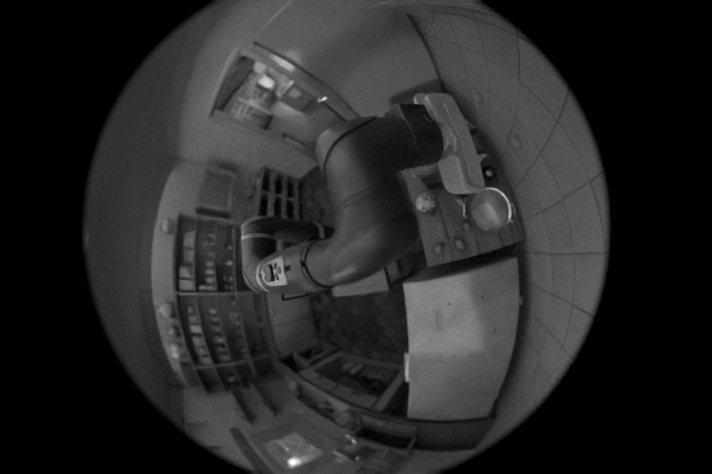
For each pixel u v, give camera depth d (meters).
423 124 0.156
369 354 1.530
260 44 0.240
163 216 1.055
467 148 0.179
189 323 0.988
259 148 1.872
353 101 0.701
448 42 0.166
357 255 0.137
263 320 1.680
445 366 0.429
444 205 0.644
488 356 0.306
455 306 0.500
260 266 0.283
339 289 1.092
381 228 0.126
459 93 0.436
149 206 0.841
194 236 1.295
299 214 2.830
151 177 0.780
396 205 0.133
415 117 0.160
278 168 2.444
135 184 0.432
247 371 1.281
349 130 0.152
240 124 1.382
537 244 0.259
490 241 0.478
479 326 0.398
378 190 0.133
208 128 1.160
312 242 0.203
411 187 0.765
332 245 0.155
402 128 0.155
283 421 0.545
